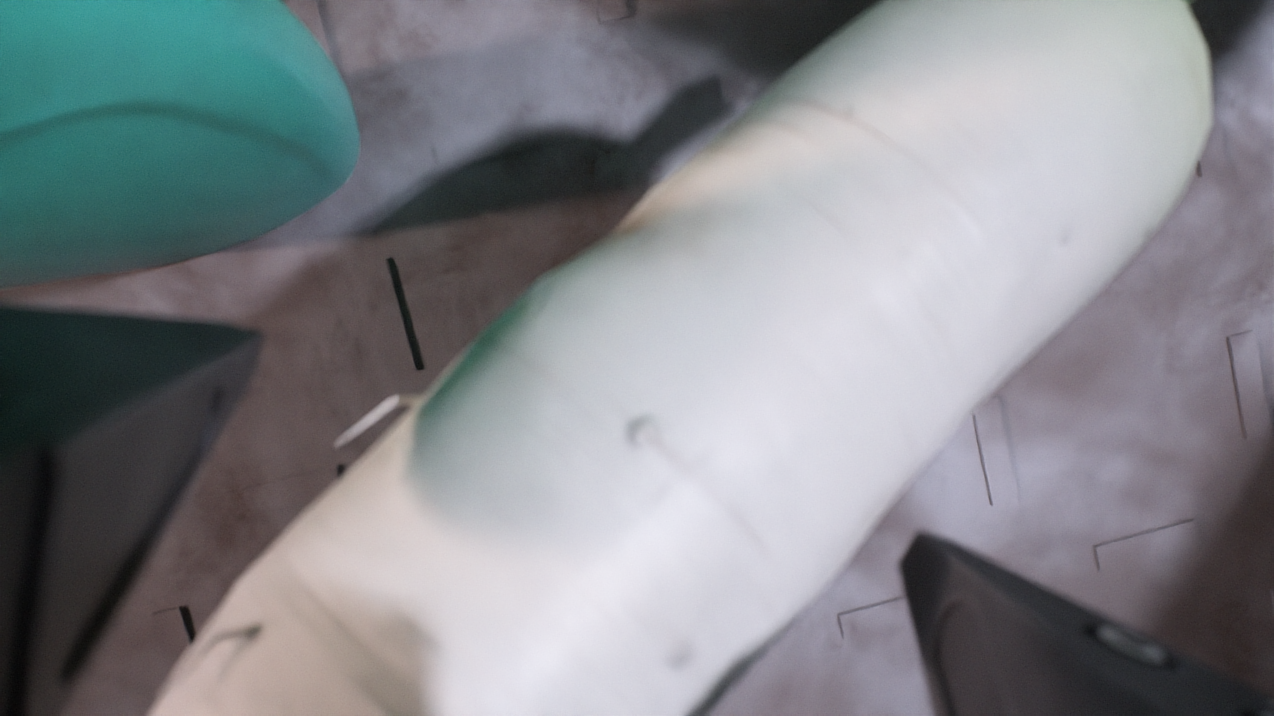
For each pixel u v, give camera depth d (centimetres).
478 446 9.5
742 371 9.7
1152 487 27.6
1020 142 10.9
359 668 8.6
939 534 27.2
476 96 25.1
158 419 7.2
